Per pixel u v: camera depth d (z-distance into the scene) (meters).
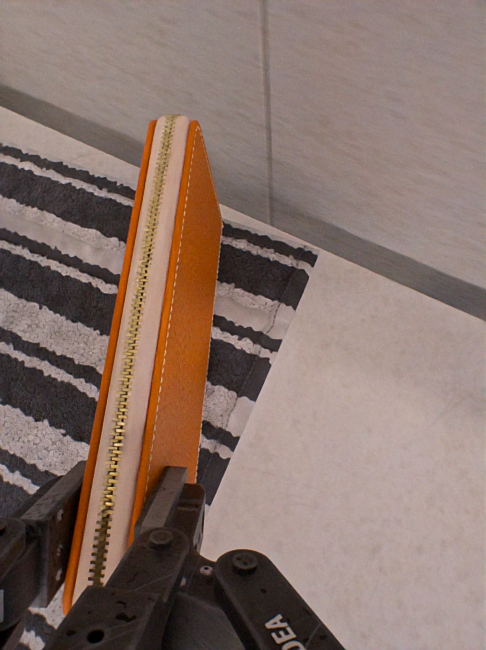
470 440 0.192
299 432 0.199
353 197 0.229
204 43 0.188
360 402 0.201
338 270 0.223
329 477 0.192
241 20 0.169
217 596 0.080
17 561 0.089
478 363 0.203
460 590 0.174
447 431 0.194
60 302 0.225
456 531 0.181
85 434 0.202
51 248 0.236
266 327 0.212
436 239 0.225
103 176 0.249
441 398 0.199
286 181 0.248
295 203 0.263
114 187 0.246
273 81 0.188
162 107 0.246
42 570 0.098
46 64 0.268
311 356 0.210
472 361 0.203
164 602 0.072
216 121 0.232
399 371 0.204
